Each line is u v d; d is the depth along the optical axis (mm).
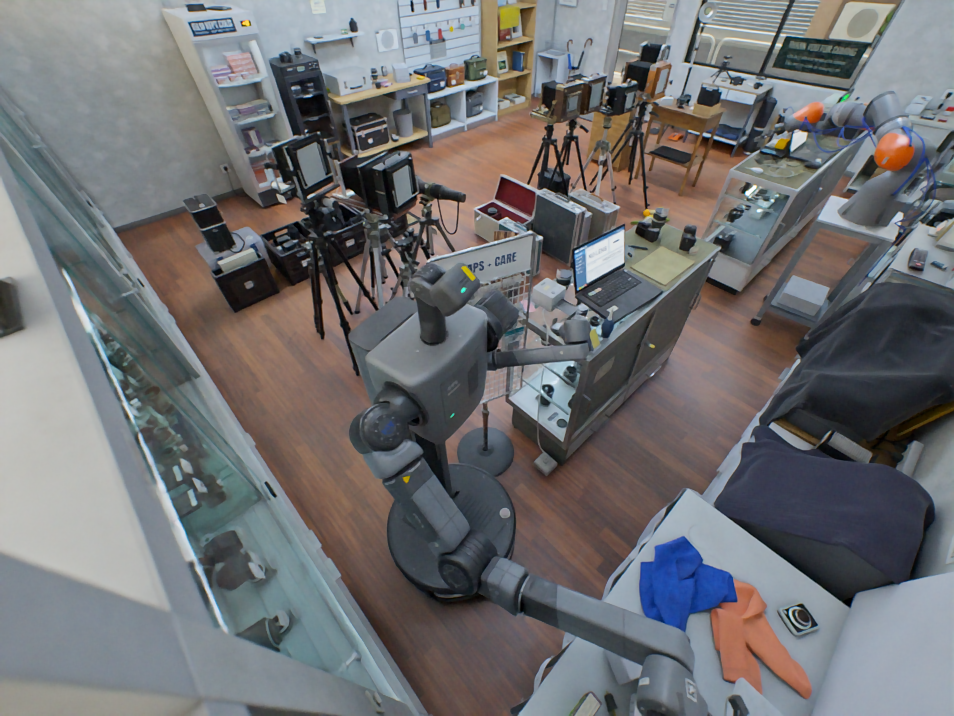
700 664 903
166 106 3871
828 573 1038
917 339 1459
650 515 2189
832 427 1379
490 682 1720
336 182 2184
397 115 5100
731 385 2776
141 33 3539
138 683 256
